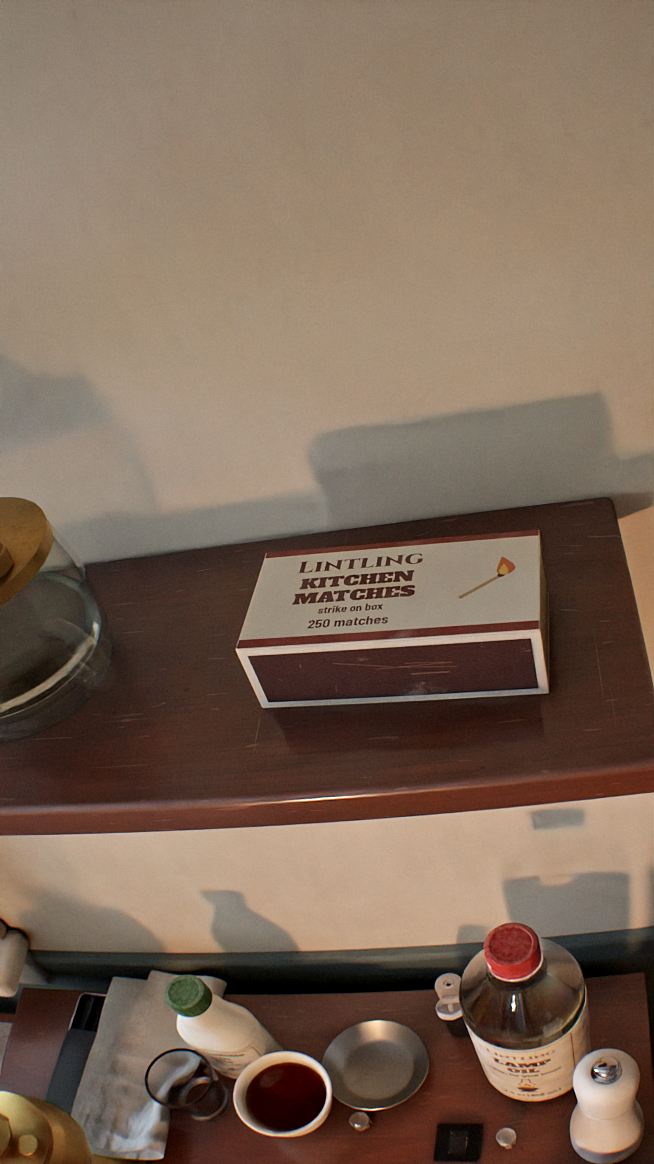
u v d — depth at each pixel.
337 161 0.382
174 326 0.443
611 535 0.464
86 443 0.493
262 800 0.391
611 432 0.467
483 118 0.363
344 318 0.436
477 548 0.419
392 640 0.388
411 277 0.419
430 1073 0.773
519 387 0.454
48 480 0.511
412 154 0.378
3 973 0.847
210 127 0.373
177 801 0.398
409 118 0.366
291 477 0.501
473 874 0.753
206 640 0.472
